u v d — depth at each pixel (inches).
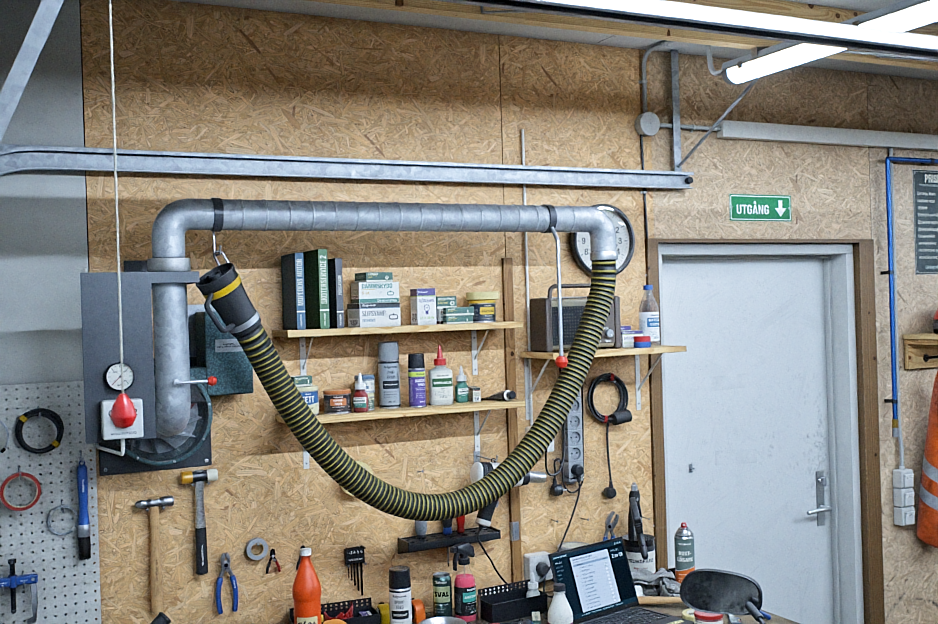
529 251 130.36
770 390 154.85
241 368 108.56
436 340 124.40
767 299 154.76
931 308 163.42
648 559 132.03
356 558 118.73
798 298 157.56
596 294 120.51
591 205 134.65
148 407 95.68
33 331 104.19
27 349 103.92
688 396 147.88
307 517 116.92
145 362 95.60
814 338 158.96
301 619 108.70
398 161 119.63
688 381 147.91
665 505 138.87
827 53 108.48
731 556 151.15
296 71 116.86
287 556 115.82
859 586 156.80
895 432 156.57
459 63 126.17
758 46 116.10
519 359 129.55
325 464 105.41
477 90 127.25
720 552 150.23
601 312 120.07
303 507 116.72
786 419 156.22
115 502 107.58
